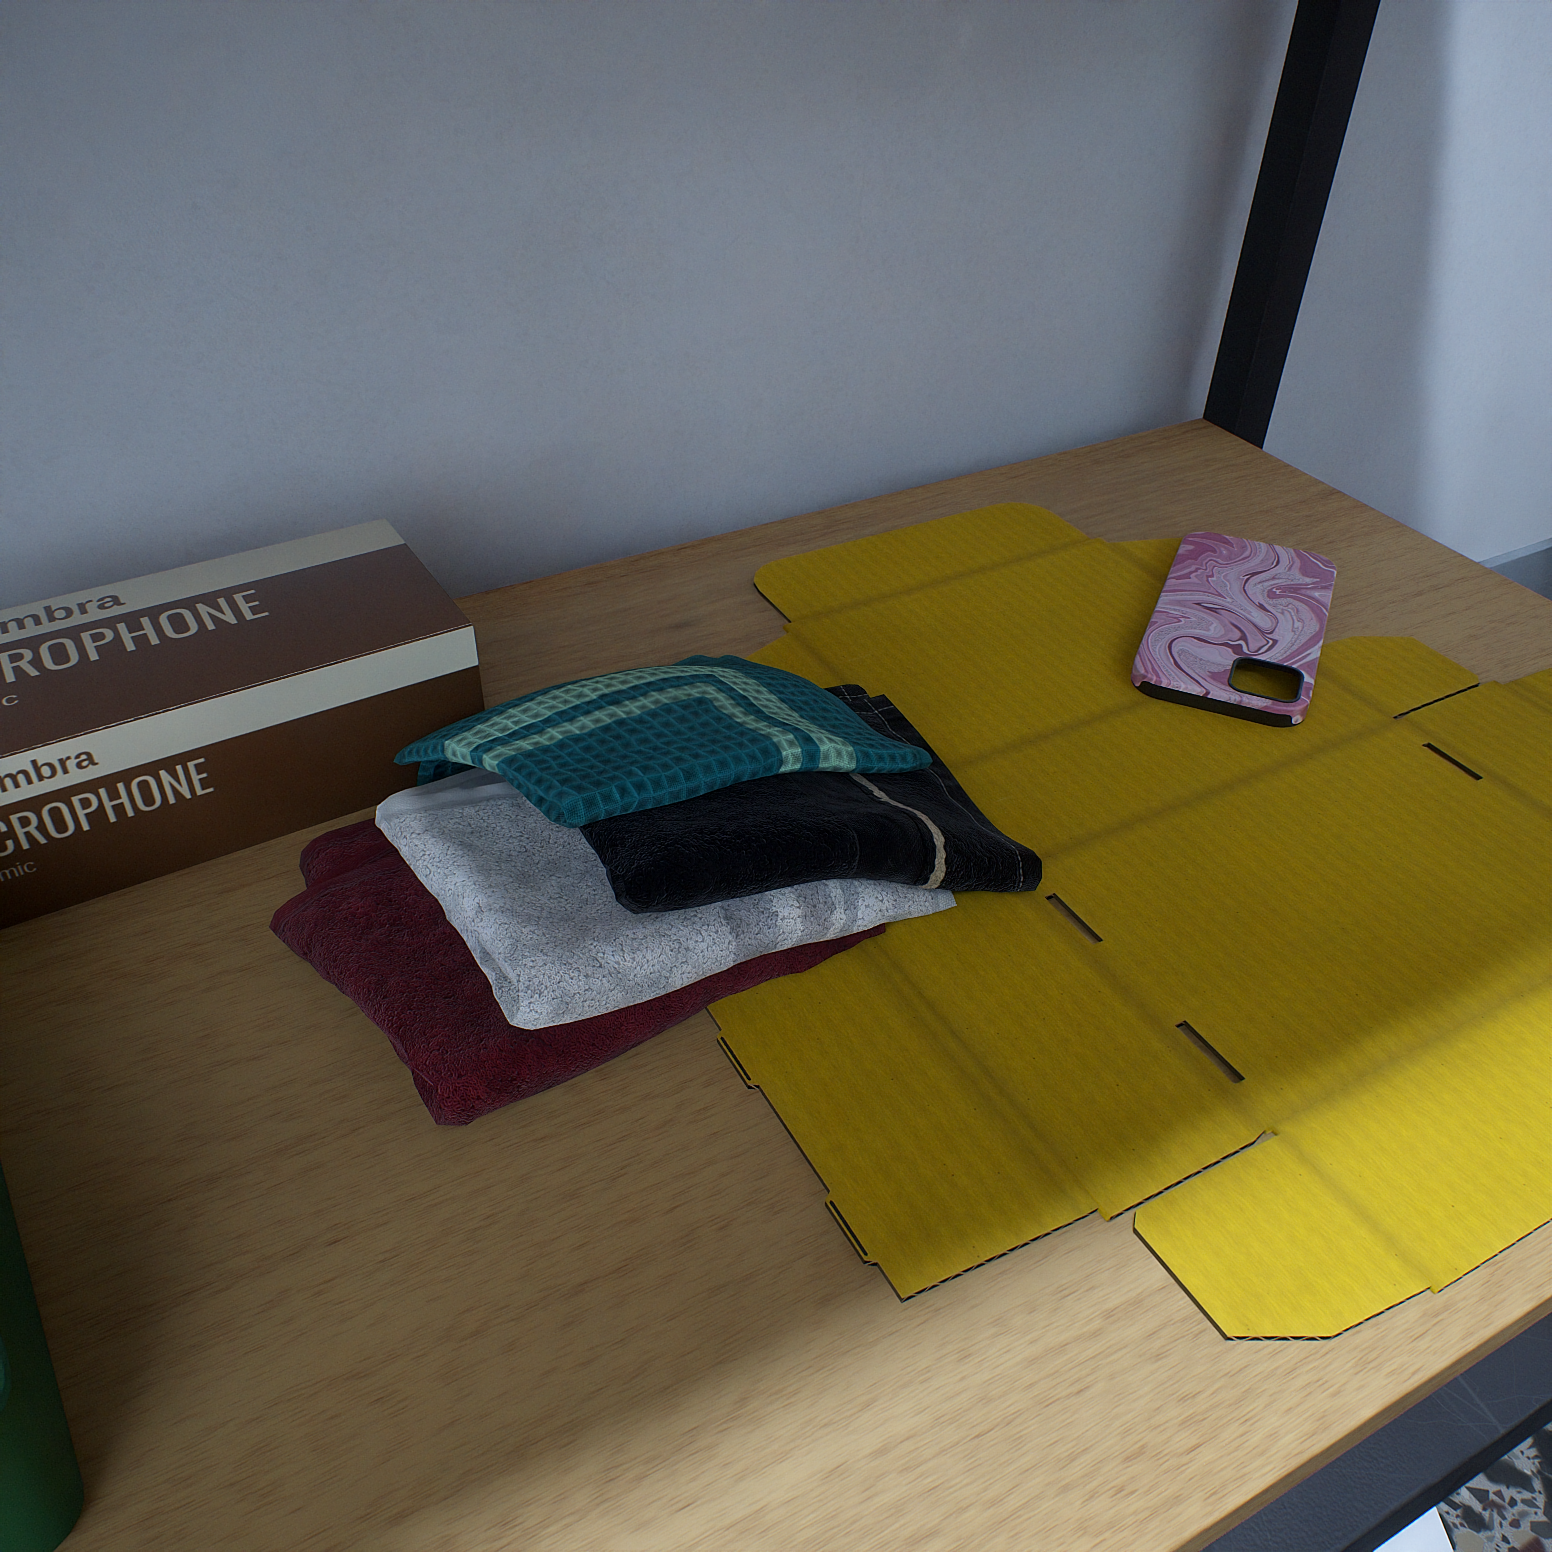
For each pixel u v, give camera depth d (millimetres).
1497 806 542
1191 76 746
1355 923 487
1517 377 1058
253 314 577
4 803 451
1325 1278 374
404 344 616
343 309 594
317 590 529
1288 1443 341
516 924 418
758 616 653
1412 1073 433
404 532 668
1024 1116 417
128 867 490
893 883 472
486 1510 325
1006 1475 334
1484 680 620
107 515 594
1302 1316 365
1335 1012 453
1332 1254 380
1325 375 944
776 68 629
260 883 498
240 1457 334
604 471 704
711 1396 348
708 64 612
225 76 523
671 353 685
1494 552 1189
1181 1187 397
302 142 549
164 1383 348
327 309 591
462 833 463
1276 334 800
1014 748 567
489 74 569
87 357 555
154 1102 418
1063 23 689
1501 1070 434
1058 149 730
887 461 793
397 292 601
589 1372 353
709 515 752
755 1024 444
